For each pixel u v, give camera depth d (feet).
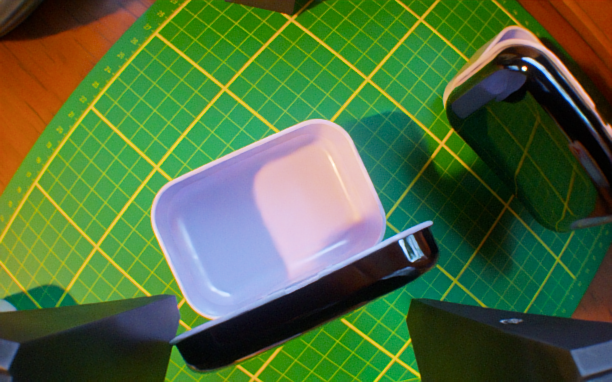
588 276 0.723
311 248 0.652
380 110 0.681
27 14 0.581
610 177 0.429
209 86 0.647
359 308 0.384
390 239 0.378
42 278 0.592
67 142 0.611
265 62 0.661
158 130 0.633
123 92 0.628
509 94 0.458
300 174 0.656
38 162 0.601
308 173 0.658
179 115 0.639
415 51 0.696
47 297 0.591
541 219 0.577
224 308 0.586
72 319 0.231
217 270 0.632
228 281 0.633
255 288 0.631
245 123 0.652
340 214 0.661
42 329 0.187
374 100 0.680
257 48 0.660
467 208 0.692
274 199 0.649
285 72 0.664
